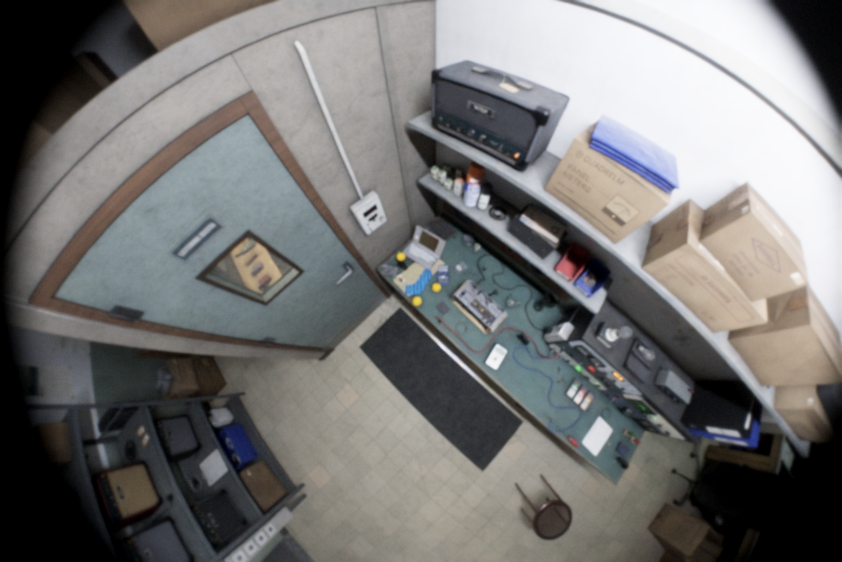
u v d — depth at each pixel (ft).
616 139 1.320
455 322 4.350
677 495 4.140
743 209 0.877
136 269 1.293
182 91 0.929
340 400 6.056
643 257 1.745
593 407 3.563
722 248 1.070
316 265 3.544
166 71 0.756
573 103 1.774
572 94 1.714
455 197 3.593
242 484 3.449
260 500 3.693
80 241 0.776
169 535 1.575
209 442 3.717
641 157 1.242
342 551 4.053
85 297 0.934
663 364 2.697
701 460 4.509
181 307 1.906
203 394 5.242
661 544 3.399
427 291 4.634
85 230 0.786
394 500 4.849
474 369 6.486
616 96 1.441
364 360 6.594
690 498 3.976
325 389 6.179
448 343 6.834
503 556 4.025
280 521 3.434
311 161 2.263
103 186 0.804
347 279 4.629
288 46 1.262
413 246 4.988
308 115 1.859
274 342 3.905
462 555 4.096
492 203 3.541
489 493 4.922
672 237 1.449
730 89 0.747
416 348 6.756
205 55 0.878
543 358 4.018
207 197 1.576
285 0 0.961
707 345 2.118
